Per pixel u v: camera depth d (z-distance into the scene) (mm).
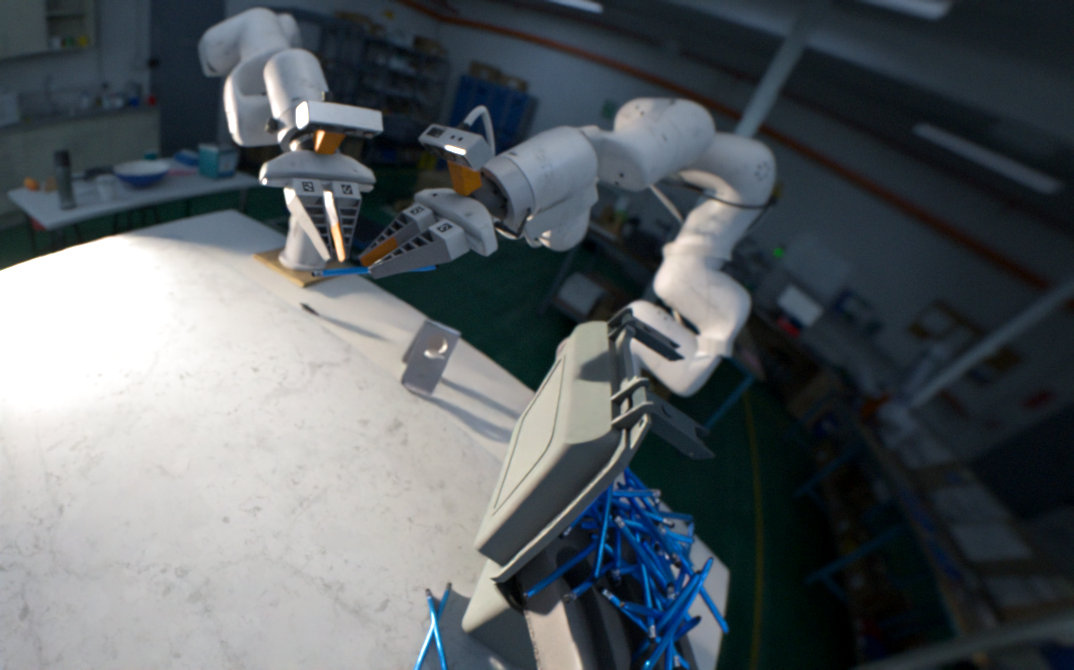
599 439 247
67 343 786
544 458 302
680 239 401
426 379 748
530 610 362
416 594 511
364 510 589
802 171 2018
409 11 4218
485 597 450
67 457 613
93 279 951
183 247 1084
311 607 495
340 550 547
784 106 1857
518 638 411
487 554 379
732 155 273
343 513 584
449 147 313
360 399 737
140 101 3583
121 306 877
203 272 994
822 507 1704
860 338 2095
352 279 1039
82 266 993
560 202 341
